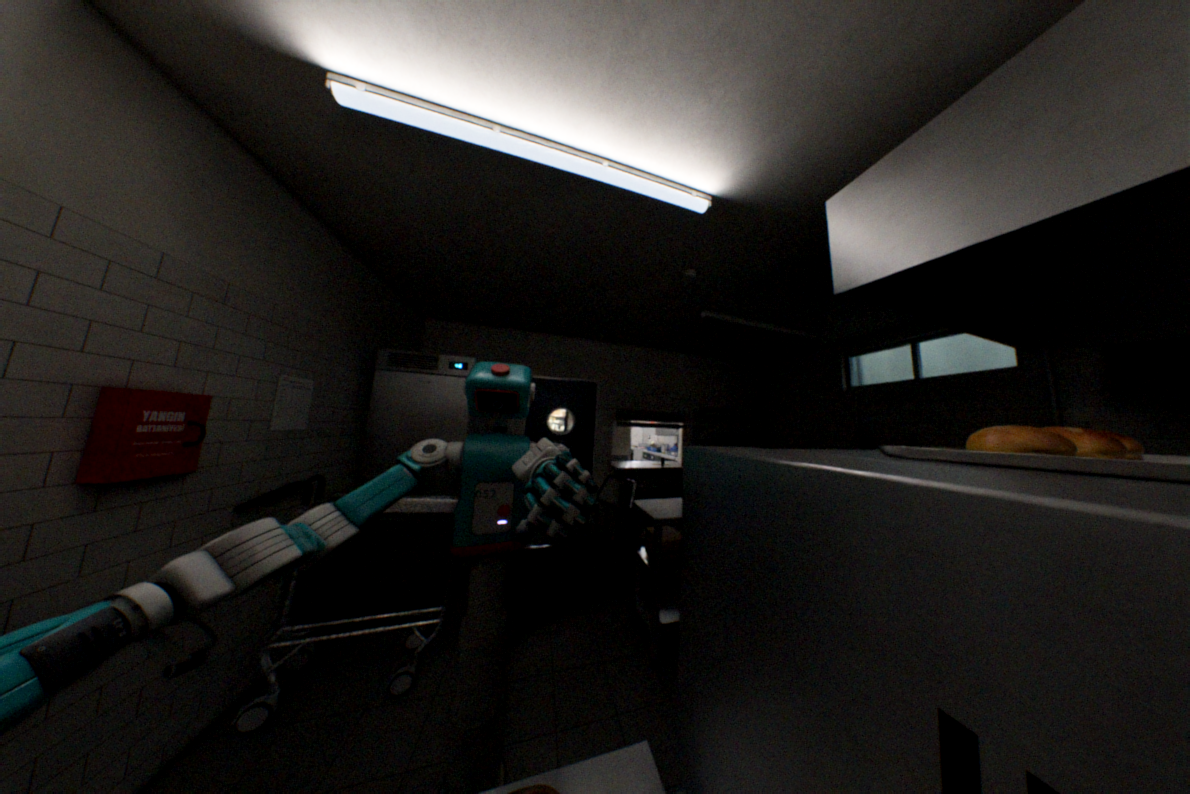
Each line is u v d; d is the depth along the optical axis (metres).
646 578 2.365
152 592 0.191
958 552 0.143
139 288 0.786
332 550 0.394
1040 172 0.512
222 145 0.956
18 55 0.566
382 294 2.032
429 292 2.223
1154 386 1.329
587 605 1.964
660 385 3.500
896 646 0.164
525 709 1.198
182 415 0.858
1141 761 0.092
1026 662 0.118
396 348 2.298
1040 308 1.340
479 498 0.598
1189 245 1.002
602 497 3.122
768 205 1.223
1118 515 0.101
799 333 2.670
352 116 0.909
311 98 0.856
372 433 1.880
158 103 0.786
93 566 0.731
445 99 0.856
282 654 1.357
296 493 1.400
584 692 1.294
